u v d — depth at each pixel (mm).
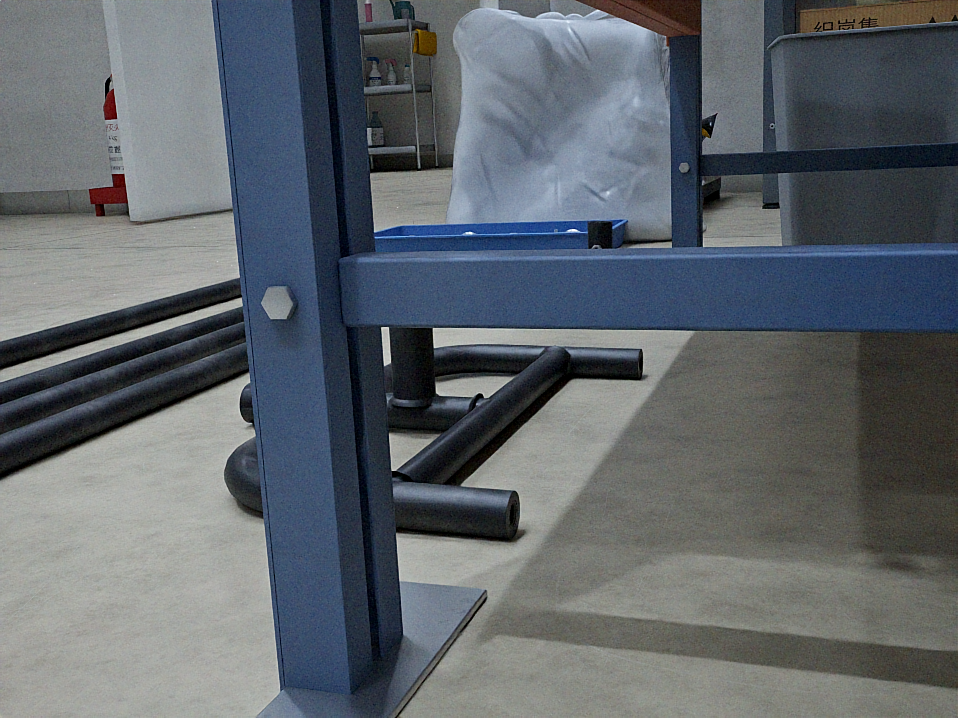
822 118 1309
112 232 2753
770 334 1022
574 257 347
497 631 447
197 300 1364
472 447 661
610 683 401
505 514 536
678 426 732
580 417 767
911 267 313
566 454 683
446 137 6543
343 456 384
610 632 441
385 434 419
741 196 2816
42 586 520
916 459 637
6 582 528
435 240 1728
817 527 541
